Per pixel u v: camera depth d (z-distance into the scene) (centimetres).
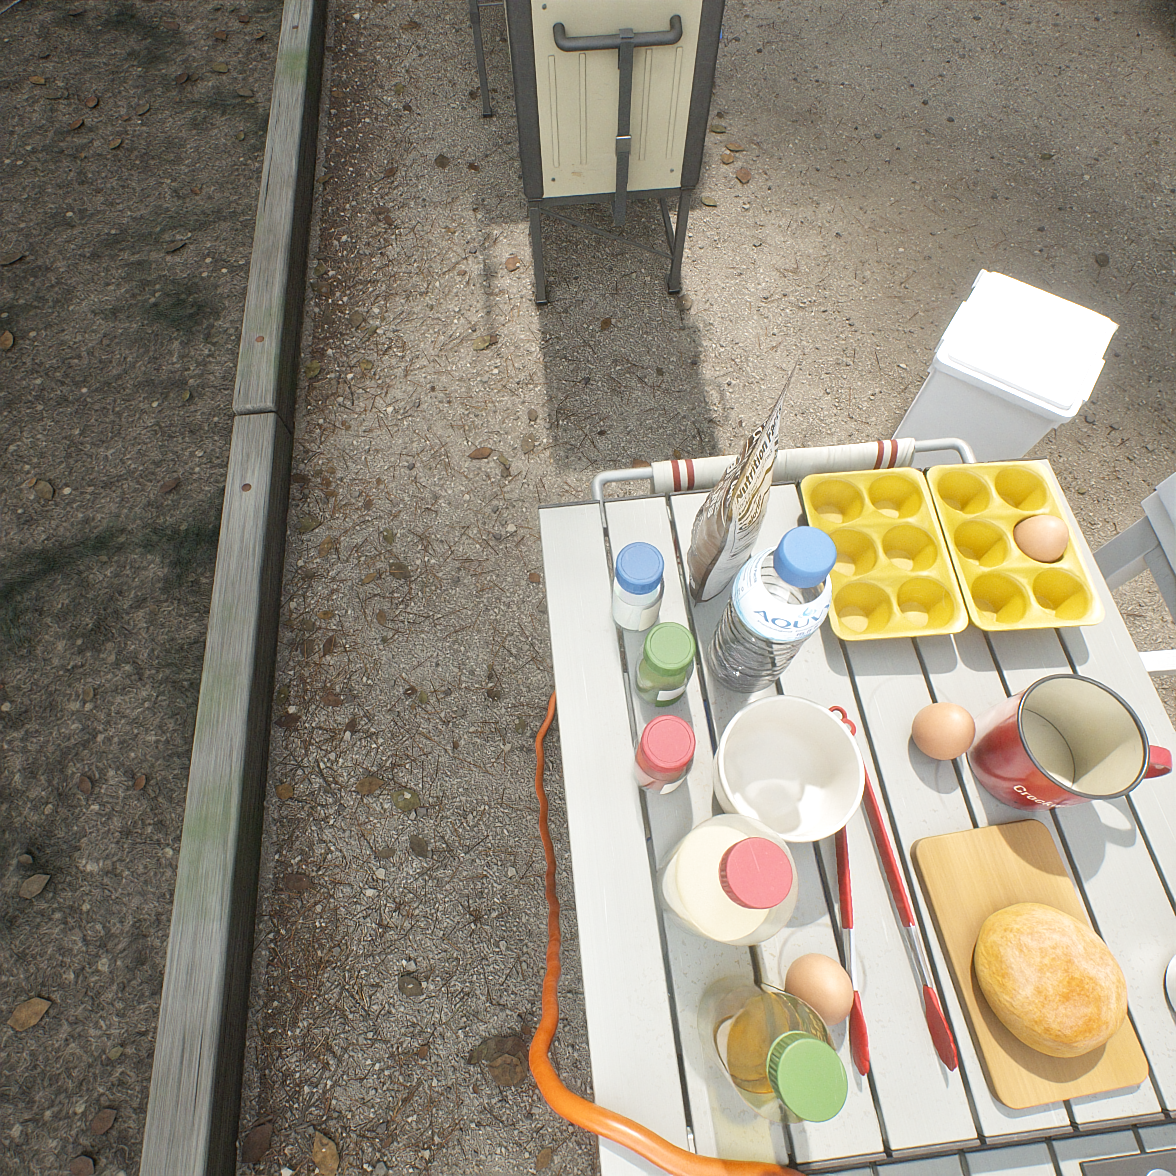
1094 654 59.5
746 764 54.4
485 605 153.1
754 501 49.8
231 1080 113.5
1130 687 58.2
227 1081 112.3
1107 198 208.3
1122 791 46.9
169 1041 110.4
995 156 216.1
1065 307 125.0
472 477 167.2
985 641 60.0
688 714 57.4
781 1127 45.8
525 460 169.2
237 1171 111.7
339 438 172.1
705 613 61.2
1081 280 194.1
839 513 65.0
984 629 56.7
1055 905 50.2
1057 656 59.4
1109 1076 45.9
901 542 62.6
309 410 175.8
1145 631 150.2
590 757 55.9
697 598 60.7
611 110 144.3
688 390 177.9
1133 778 47.8
